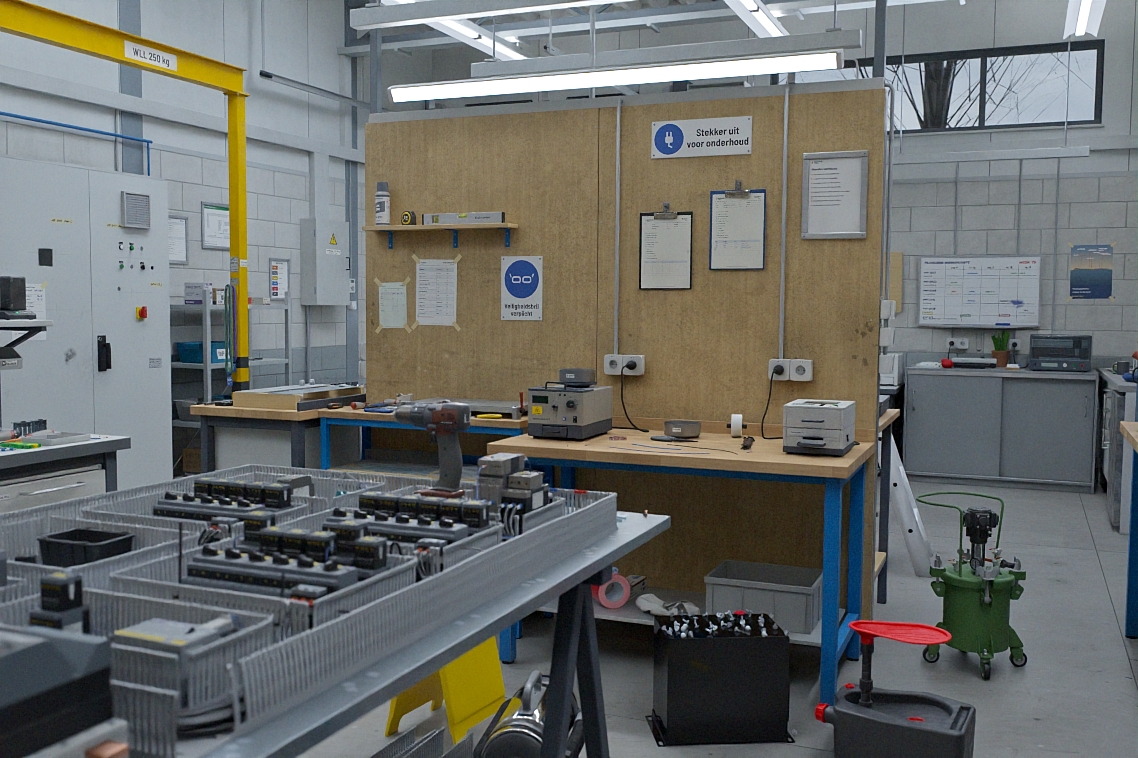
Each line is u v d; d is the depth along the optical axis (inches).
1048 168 334.25
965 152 325.69
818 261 165.57
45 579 55.64
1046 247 335.82
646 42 381.91
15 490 131.46
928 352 351.30
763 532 171.50
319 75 350.00
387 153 194.09
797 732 136.26
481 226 183.25
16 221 218.59
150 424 254.21
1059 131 332.42
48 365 226.98
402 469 185.00
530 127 182.89
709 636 131.71
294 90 338.39
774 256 168.14
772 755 129.22
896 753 122.28
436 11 167.31
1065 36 307.27
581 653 88.09
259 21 321.98
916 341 352.57
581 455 152.09
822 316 165.84
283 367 338.04
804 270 166.48
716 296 172.13
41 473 135.67
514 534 84.79
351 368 372.02
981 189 342.10
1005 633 158.88
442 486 91.09
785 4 300.65
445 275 190.96
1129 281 327.48
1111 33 325.30
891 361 162.81
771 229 168.07
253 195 322.19
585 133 179.10
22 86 244.61
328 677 53.83
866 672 129.18
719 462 144.34
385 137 194.04
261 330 327.70
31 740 40.02
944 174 346.11
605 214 178.60
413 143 191.88
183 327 297.21
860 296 163.45
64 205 229.34
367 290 197.50
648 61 197.37
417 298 193.46
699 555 175.87
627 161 176.55
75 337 233.19
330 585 60.97
